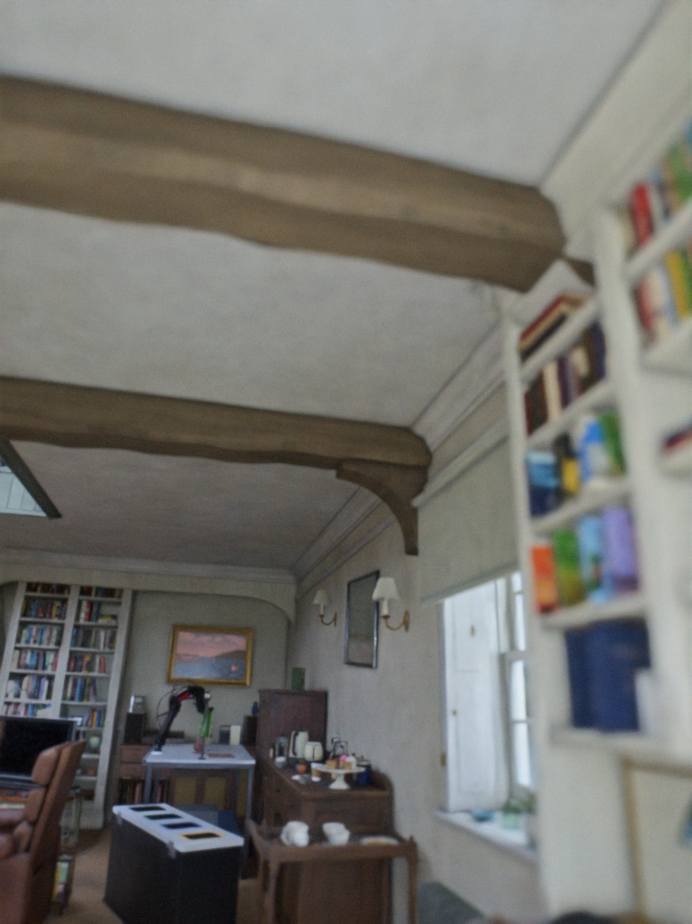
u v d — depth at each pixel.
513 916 1.922
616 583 1.285
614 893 1.423
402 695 3.201
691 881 1.268
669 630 1.129
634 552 1.316
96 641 6.743
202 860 3.156
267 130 1.492
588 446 1.443
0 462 4.959
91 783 6.246
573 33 1.261
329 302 2.199
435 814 2.533
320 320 2.306
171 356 2.580
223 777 6.152
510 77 1.364
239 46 1.313
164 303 2.226
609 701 1.293
